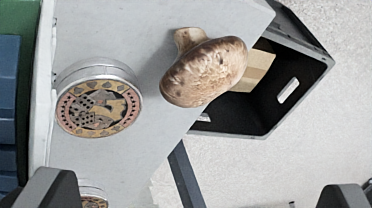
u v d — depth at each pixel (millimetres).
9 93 108
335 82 1647
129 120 182
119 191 275
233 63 147
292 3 1129
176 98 152
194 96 151
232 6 162
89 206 249
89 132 179
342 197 52
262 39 1097
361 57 1549
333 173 2953
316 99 1713
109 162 235
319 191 3285
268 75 1165
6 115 118
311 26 1254
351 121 2131
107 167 240
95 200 243
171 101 156
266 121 1146
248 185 2348
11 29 116
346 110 1961
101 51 158
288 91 1562
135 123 210
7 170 142
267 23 178
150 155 245
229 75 150
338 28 1313
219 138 1690
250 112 1205
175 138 237
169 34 164
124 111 175
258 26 178
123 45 160
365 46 1485
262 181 2382
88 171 236
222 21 168
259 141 1861
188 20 161
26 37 122
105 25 147
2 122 117
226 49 144
